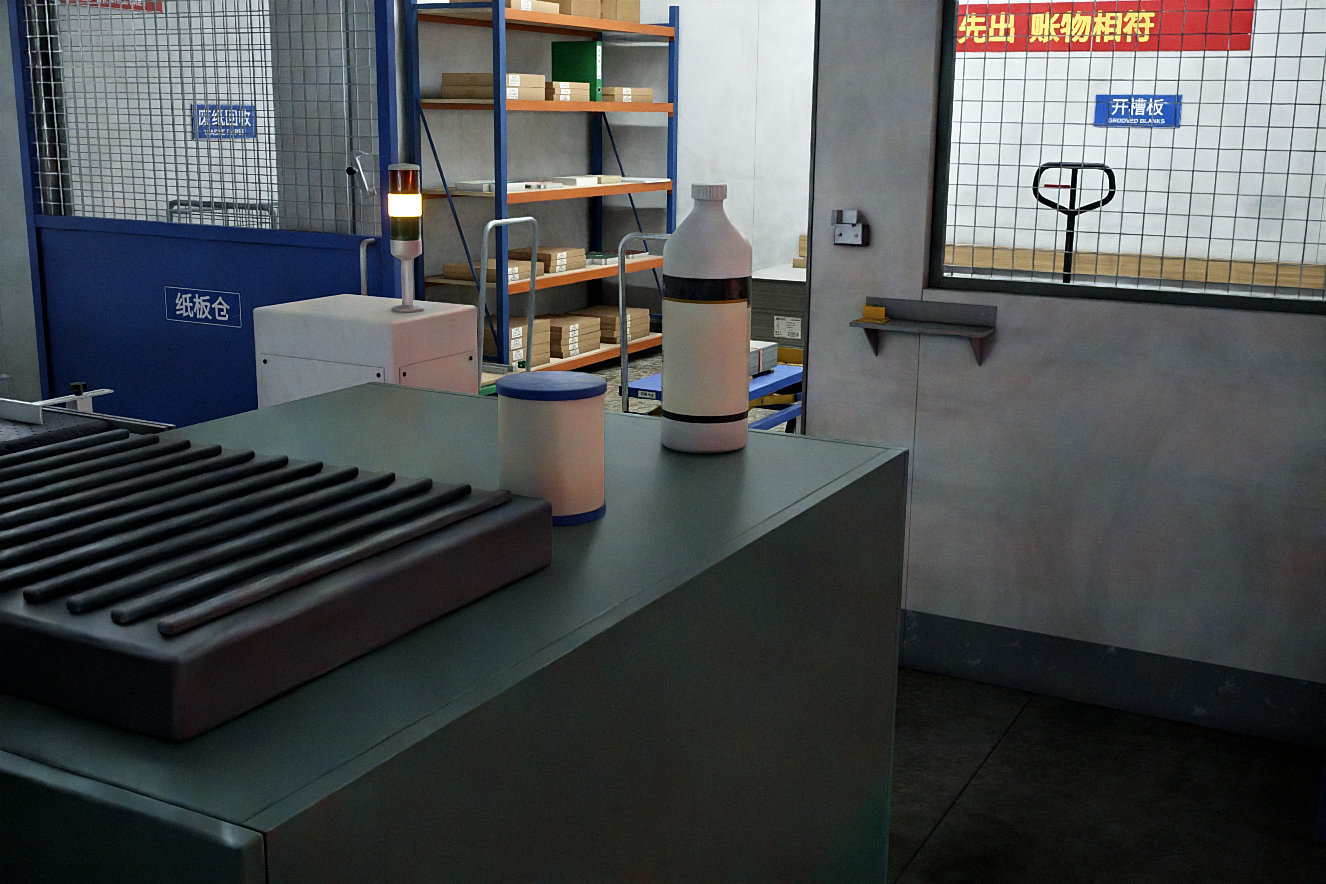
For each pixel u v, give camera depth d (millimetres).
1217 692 3432
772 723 1200
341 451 1391
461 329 2910
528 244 8192
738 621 1113
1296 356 3206
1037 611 3603
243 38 6103
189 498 1001
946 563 3692
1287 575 3306
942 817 2999
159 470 1108
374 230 4312
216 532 927
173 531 940
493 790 830
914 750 3313
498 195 6918
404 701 809
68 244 4935
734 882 1168
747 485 1285
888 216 3586
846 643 1340
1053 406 3484
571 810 914
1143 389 3376
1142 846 2891
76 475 1081
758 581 1138
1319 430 3214
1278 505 3285
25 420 2876
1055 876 2773
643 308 8789
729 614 1096
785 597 1193
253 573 861
